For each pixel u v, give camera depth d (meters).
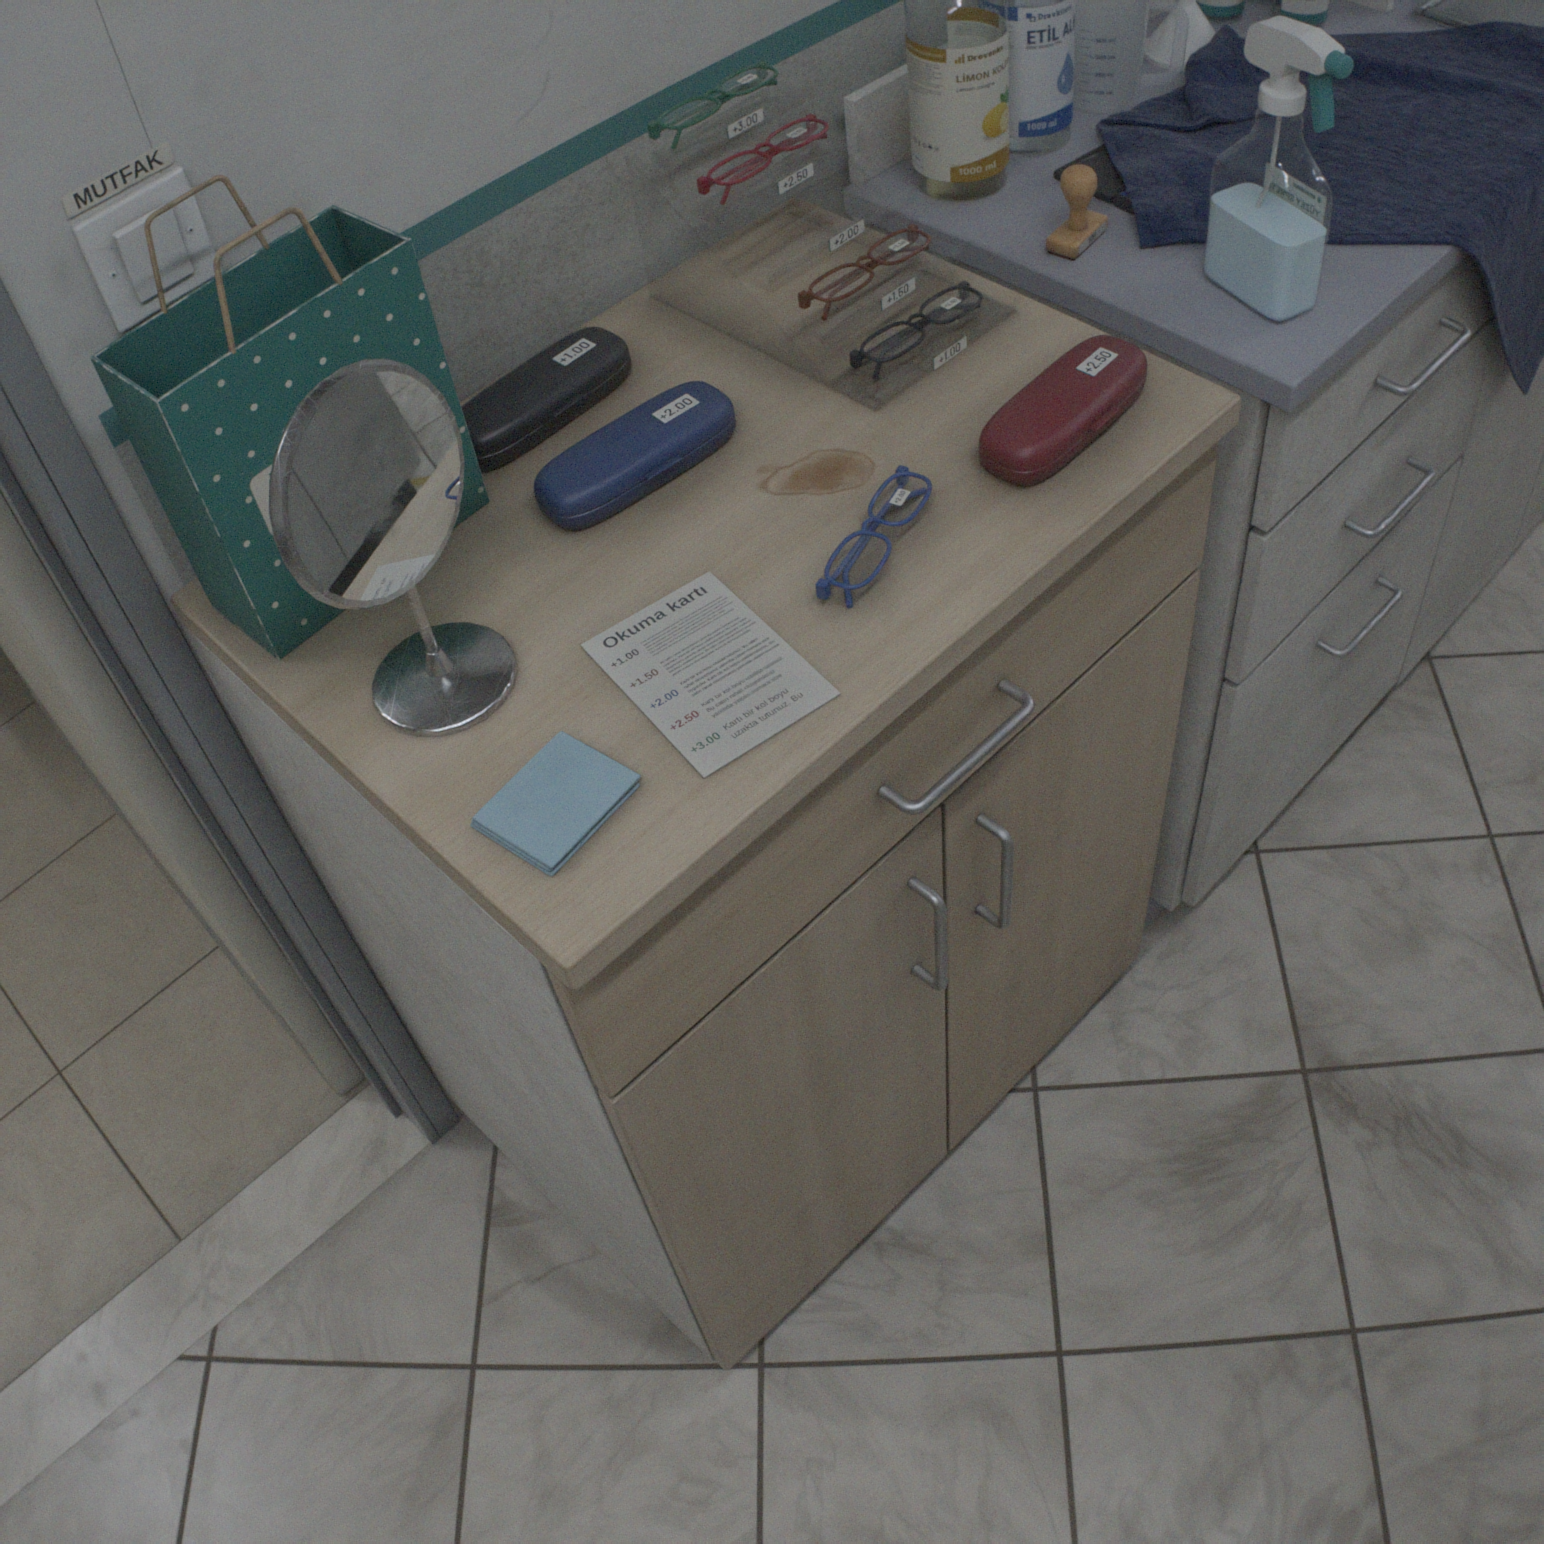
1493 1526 1.377
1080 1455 1.486
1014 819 1.257
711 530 1.077
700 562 1.057
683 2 1.170
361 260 1.008
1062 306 1.283
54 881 2.109
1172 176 1.318
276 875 1.366
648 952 0.946
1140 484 1.067
